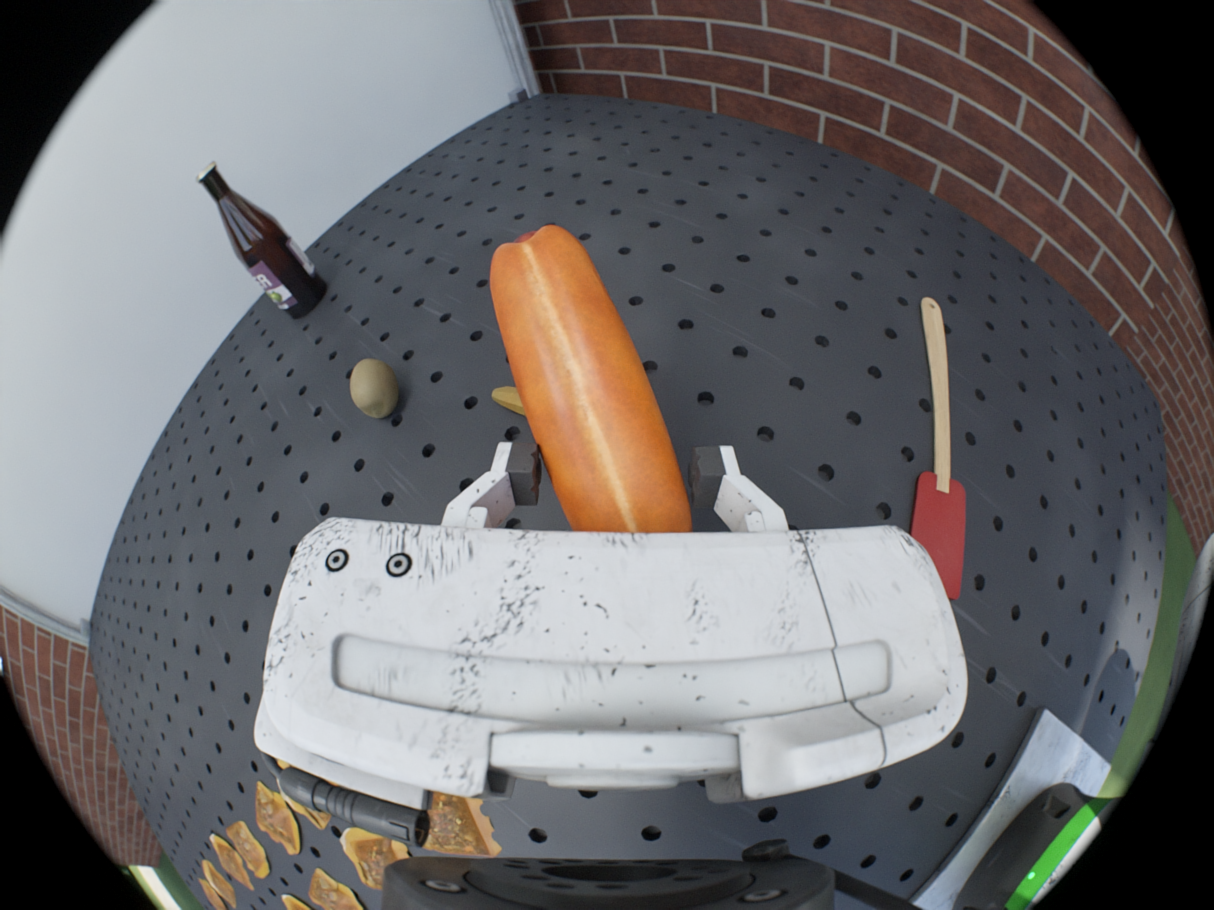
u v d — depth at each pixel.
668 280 0.360
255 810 0.207
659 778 0.075
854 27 0.314
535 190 0.467
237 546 0.330
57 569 0.266
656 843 0.185
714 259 0.363
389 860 0.187
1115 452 0.192
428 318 0.397
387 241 0.488
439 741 0.075
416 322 0.398
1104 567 0.161
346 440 0.352
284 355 0.434
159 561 0.350
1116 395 0.210
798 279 0.339
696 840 0.181
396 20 0.376
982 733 0.159
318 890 0.163
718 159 0.443
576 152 0.503
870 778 0.182
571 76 0.763
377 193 0.579
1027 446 0.232
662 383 0.316
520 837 0.197
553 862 0.078
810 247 0.354
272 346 0.452
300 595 0.099
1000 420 0.248
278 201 0.462
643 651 0.093
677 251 0.375
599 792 0.207
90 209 0.170
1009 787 0.118
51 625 0.219
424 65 0.483
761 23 0.414
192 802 0.202
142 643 0.304
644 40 0.577
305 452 0.358
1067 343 0.254
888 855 0.138
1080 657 0.143
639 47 0.600
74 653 0.364
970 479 0.238
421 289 0.420
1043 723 0.130
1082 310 0.262
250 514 0.343
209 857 0.162
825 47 0.386
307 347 0.427
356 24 0.334
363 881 0.177
